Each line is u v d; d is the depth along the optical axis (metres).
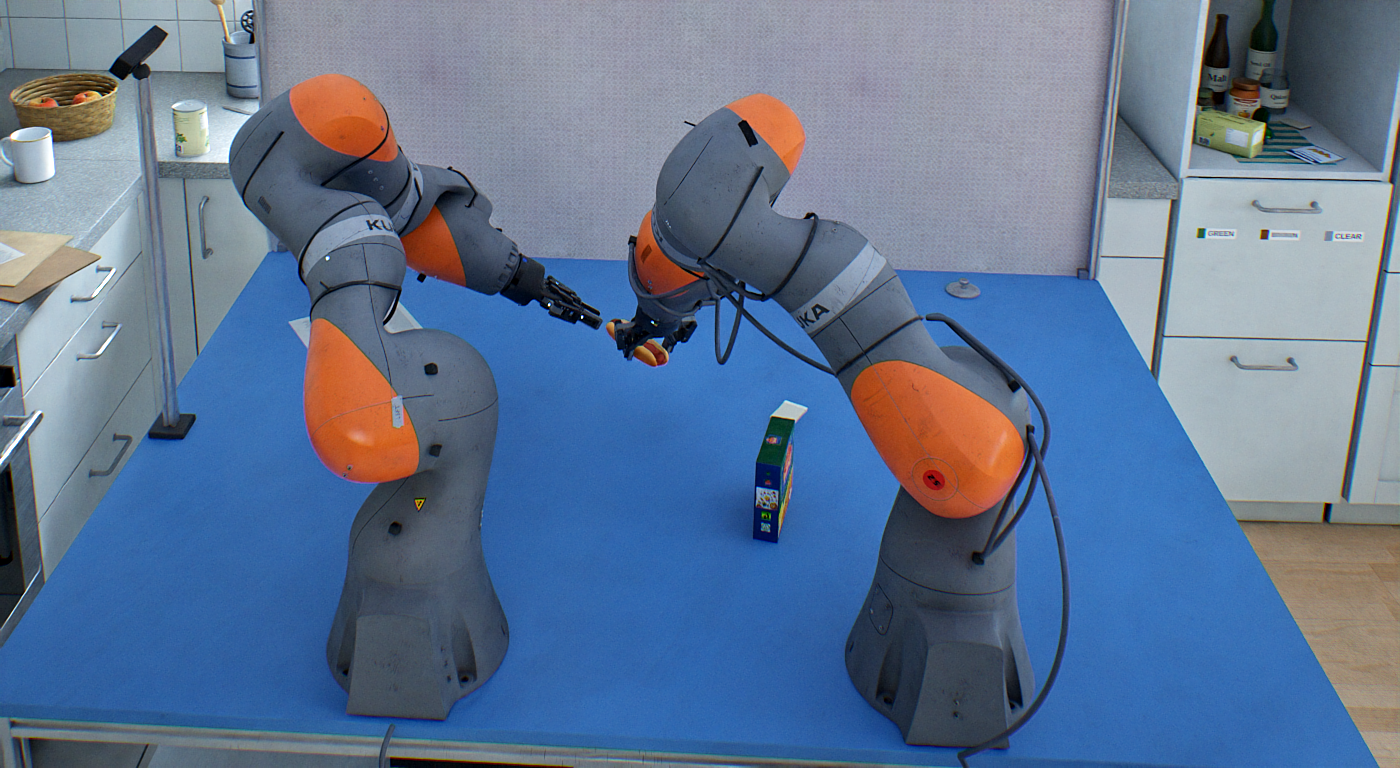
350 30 2.882
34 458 2.597
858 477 2.247
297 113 1.939
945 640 1.681
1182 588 2.000
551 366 2.565
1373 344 3.199
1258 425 3.257
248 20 3.676
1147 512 2.167
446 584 1.776
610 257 2.983
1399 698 2.852
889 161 2.889
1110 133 2.826
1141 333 3.182
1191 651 1.879
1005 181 2.886
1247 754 1.711
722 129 1.757
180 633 1.895
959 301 2.818
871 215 2.923
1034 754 1.708
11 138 2.987
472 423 1.750
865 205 2.918
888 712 1.758
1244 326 3.191
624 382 2.514
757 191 1.738
